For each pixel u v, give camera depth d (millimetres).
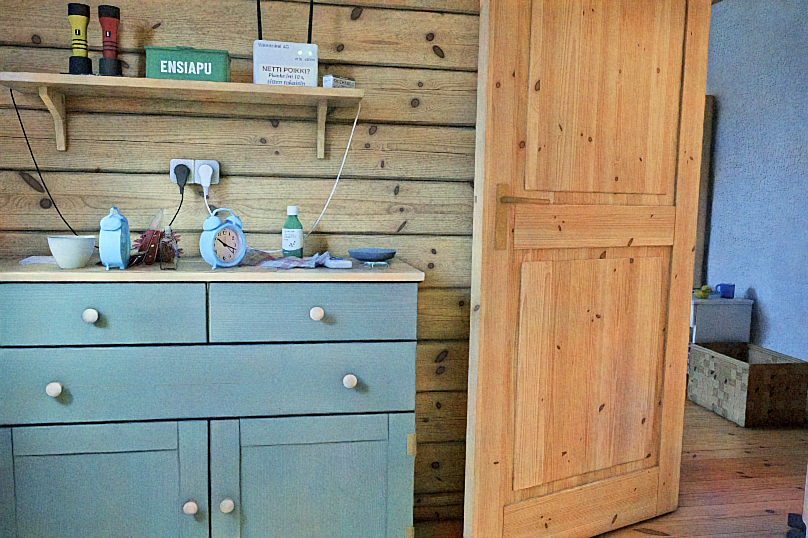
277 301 1622
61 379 1555
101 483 1601
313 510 1700
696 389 3522
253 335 1621
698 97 2118
